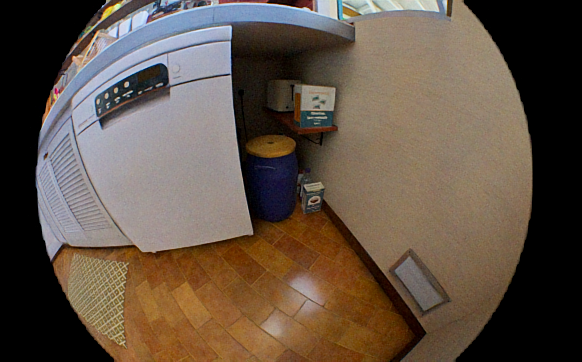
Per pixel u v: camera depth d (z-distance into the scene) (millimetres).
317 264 634
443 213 262
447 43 111
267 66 930
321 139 792
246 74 914
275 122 1191
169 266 552
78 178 237
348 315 419
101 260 380
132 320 225
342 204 734
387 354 212
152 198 397
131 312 258
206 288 506
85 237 324
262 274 595
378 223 520
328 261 643
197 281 525
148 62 206
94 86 128
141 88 232
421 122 294
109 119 228
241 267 615
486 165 124
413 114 311
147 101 277
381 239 508
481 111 108
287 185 727
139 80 217
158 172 370
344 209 724
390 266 459
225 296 491
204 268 586
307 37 435
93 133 193
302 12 293
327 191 846
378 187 502
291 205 829
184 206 463
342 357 264
